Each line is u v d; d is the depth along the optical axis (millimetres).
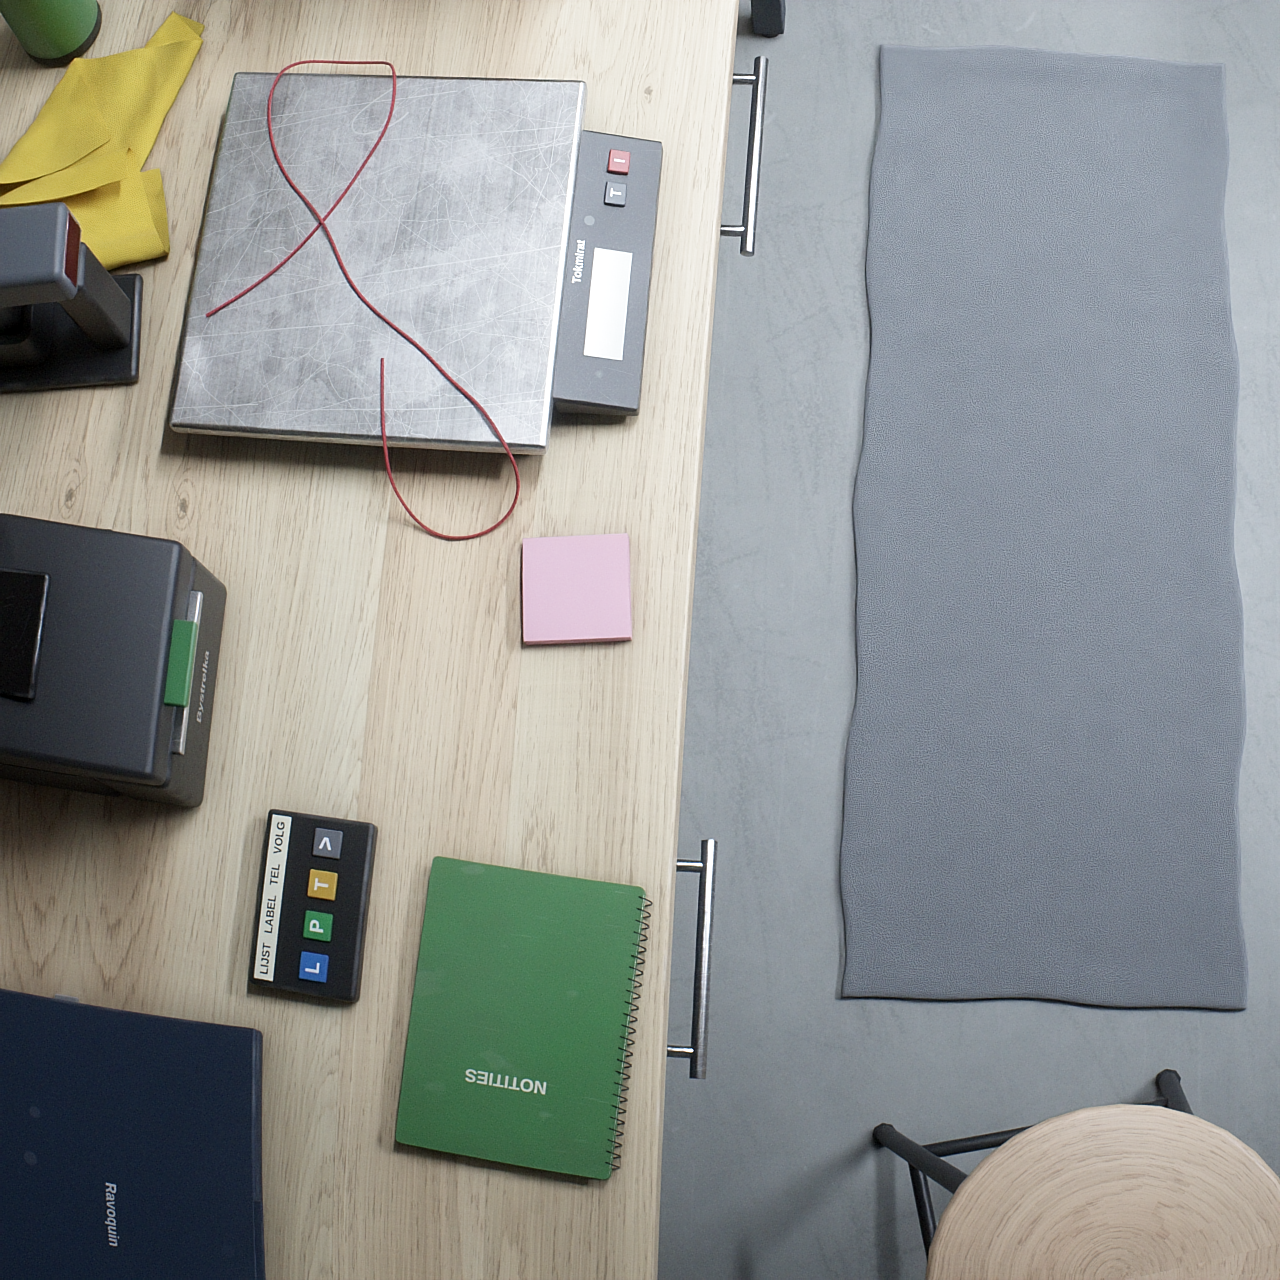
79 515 1419
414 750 1349
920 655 2282
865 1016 2100
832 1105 2053
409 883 1306
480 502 1432
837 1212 1997
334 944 1269
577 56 1597
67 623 1251
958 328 2464
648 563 1414
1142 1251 1401
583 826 1328
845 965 2116
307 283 1461
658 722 1362
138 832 1313
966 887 2162
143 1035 1223
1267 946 2135
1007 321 2469
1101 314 2474
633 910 1291
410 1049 1242
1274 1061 2074
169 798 1288
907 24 2662
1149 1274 1392
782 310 2480
